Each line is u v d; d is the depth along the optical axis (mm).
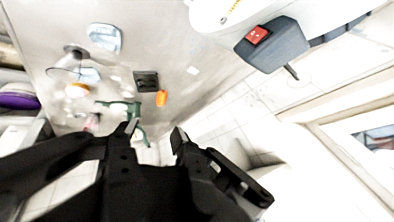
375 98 410
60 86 427
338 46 330
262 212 68
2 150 497
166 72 480
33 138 524
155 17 306
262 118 454
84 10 265
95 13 273
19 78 689
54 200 634
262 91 470
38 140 741
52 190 652
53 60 343
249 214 62
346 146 483
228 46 208
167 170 66
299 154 357
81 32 299
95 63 380
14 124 555
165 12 301
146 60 411
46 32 284
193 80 561
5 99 649
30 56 321
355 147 466
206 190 52
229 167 88
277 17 122
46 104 489
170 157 934
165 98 597
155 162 1030
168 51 399
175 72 491
